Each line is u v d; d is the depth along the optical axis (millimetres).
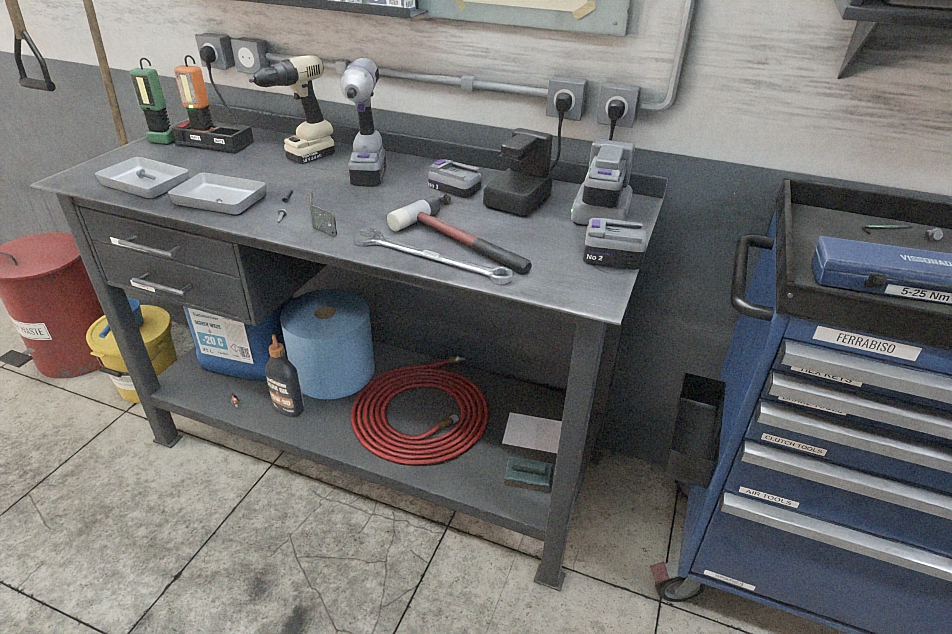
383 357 2040
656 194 1472
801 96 1279
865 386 1042
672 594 1599
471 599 1606
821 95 1265
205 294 1499
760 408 1115
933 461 1038
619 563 1697
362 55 1590
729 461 1240
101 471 1916
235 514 1800
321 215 1281
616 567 1687
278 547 1716
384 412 1818
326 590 1618
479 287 1149
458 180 1439
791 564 1328
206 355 1919
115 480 1889
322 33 1597
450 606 1590
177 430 2064
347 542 1733
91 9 1712
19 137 2262
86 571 1647
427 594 1614
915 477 1102
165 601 1585
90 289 2190
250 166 1580
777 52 1252
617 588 1638
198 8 1692
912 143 1252
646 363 1785
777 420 1107
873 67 1207
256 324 1493
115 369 2051
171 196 1378
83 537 1729
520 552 1723
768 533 1304
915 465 1089
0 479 1883
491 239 1297
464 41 1474
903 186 1300
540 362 1931
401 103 1624
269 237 1285
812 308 997
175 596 1596
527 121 1524
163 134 1670
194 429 2064
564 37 1386
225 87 1800
